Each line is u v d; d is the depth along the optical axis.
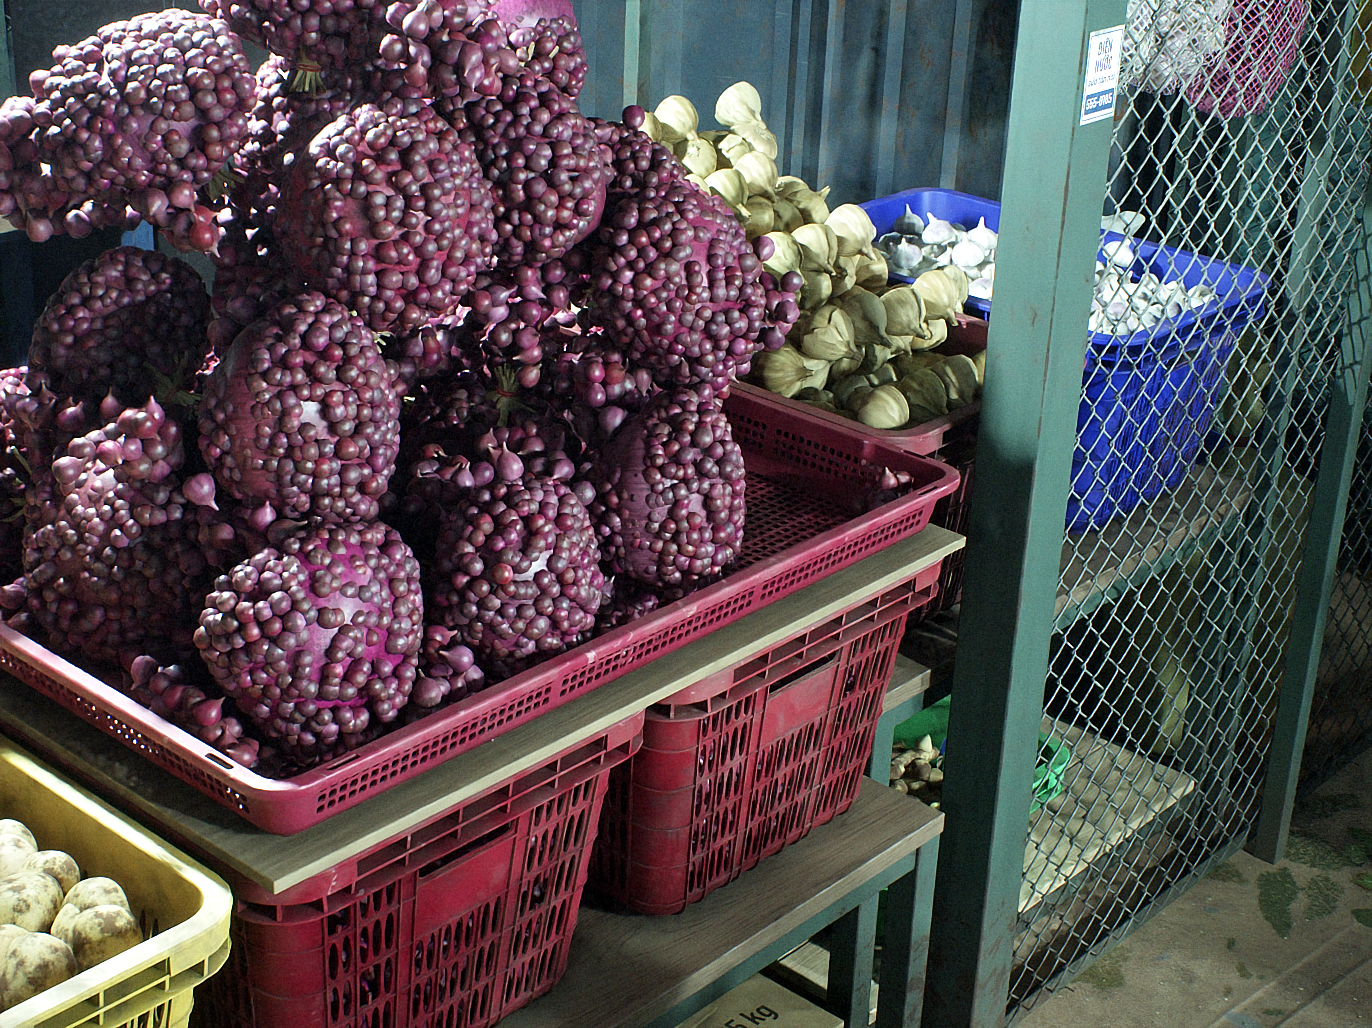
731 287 2.104
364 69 2.031
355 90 2.031
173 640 1.884
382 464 1.866
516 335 2.120
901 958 2.535
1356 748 3.569
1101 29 2.219
